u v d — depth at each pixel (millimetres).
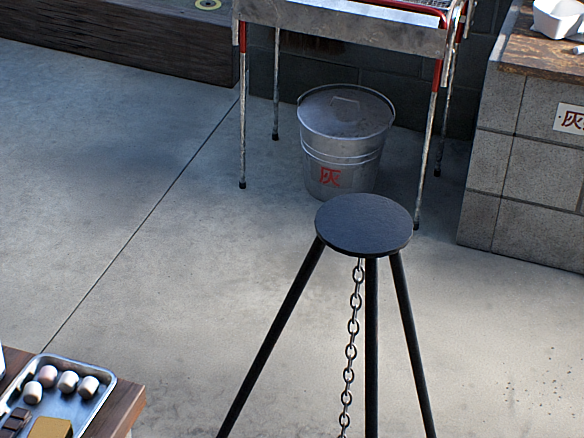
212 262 2757
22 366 1787
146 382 2398
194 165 3126
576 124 2512
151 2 3476
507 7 2983
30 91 3435
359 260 933
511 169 2652
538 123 2548
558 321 2624
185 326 2553
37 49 3669
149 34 3487
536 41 2562
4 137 3206
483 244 2823
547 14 2528
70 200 2957
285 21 2625
